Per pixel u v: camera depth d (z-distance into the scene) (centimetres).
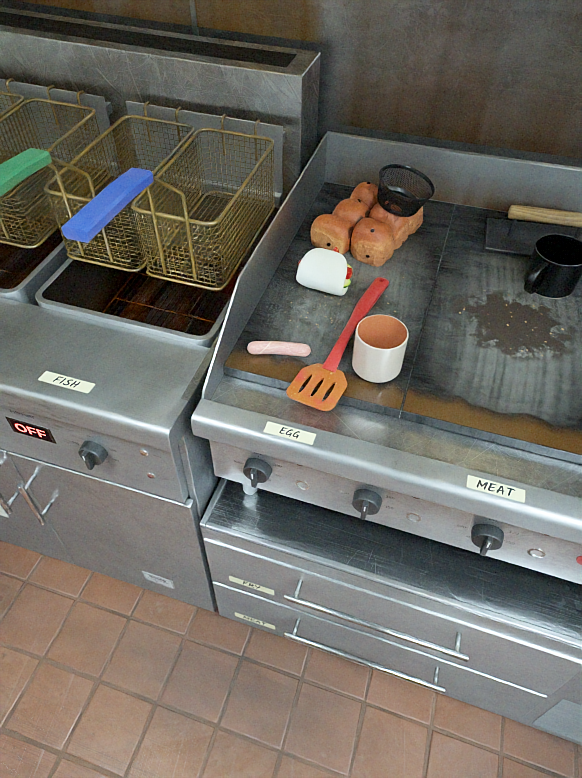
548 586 103.7
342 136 124.7
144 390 93.8
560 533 78.6
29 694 147.4
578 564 90.3
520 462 85.6
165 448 90.7
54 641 155.6
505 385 92.6
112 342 102.2
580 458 84.3
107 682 149.0
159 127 122.9
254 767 137.2
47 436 104.9
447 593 102.7
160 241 101.3
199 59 113.7
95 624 158.2
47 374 95.6
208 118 117.9
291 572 111.5
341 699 146.3
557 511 77.5
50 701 146.3
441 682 127.1
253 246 139.2
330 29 117.3
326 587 111.3
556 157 121.0
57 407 92.2
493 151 123.9
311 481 97.9
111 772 136.8
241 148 120.2
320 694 147.0
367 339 95.4
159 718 143.6
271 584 118.9
